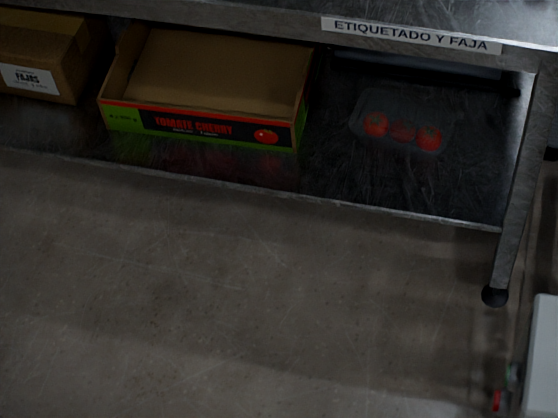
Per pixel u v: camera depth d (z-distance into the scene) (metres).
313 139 1.758
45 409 1.738
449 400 1.753
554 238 1.969
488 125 1.775
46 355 1.809
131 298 1.890
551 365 0.759
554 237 1.971
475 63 1.297
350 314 1.867
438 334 1.838
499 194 1.679
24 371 1.787
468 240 1.969
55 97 1.803
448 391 1.764
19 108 1.814
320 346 1.825
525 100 1.812
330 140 1.756
